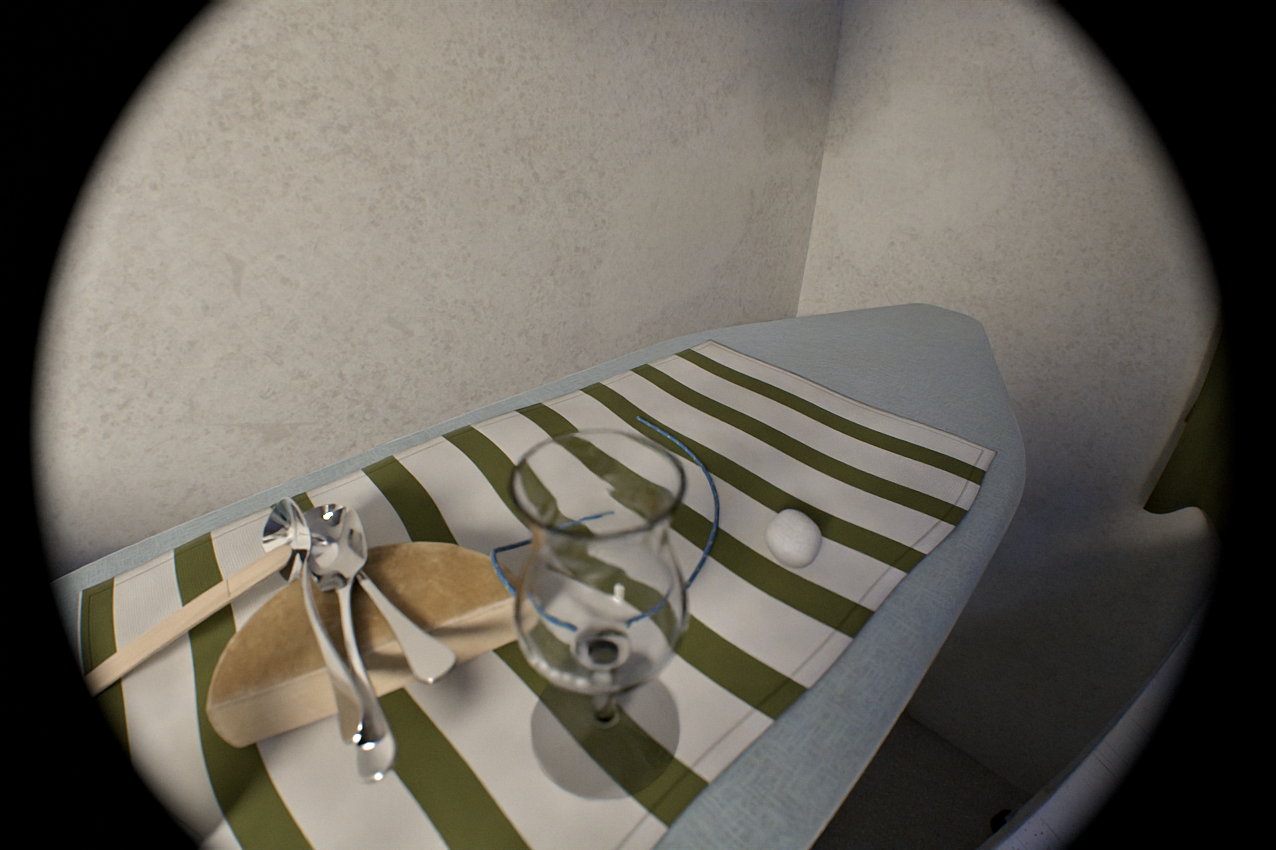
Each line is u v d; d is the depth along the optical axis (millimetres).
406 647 203
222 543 290
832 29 704
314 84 334
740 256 766
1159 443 606
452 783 189
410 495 337
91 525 331
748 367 514
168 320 328
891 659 240
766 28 614
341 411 448
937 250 744
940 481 360
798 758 201
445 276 467
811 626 256
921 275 774
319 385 425
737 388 476
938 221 727
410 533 307
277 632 210
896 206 763
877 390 481
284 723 196
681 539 308
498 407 439
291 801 176
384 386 467
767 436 407
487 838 173
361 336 435
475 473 358
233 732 185
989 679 913
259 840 161
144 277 307
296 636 209
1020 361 712
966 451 393
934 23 625
